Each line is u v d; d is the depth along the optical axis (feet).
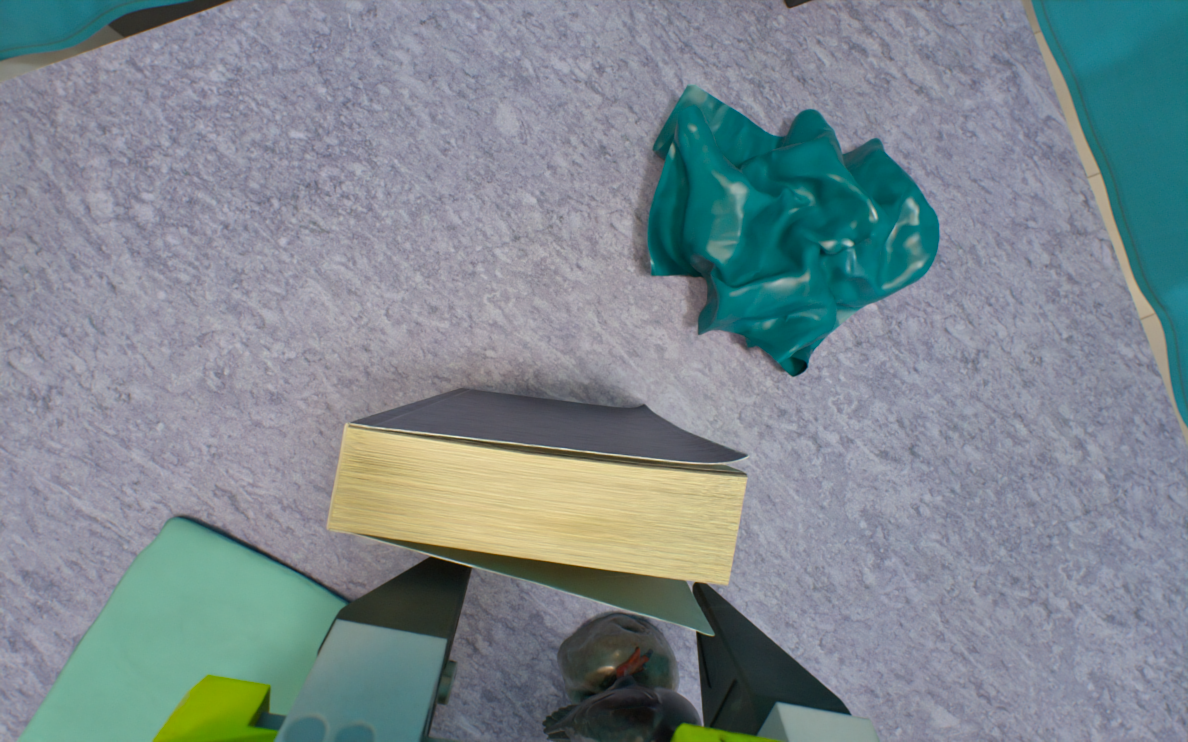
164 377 1.029
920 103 1.127
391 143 1.055
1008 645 1.147
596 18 1.081
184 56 1.028
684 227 0.970
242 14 1.035
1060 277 1.150
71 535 1.019
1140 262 1.138
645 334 1.091
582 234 1.081
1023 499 1.148
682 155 0.939
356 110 1.050
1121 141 1.092
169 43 1.026
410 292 1.059
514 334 1.073
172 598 0.997
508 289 1.072
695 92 1.005
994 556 1.144
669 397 1.095
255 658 1.022
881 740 1.130
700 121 0.919
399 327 1.058
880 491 1.126
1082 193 1.153
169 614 1.000
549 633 1.081
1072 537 1.156
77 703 0.993
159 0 1.012
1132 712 1.167
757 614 1.110
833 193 0.950
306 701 0.319
